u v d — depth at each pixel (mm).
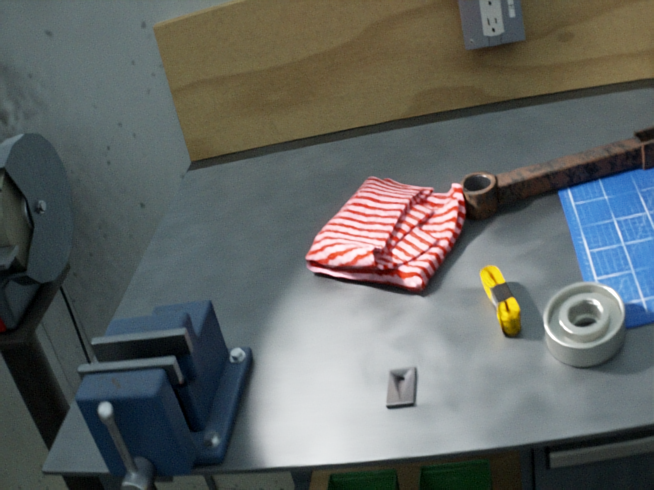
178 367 739
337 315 949
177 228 1241
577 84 1227
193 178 1370
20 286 1335
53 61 1387
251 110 1356
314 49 1281
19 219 1232
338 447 778
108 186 1505
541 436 709
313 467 771
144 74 1372
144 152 1453
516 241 960
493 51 1228
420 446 748
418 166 1176
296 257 1075
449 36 1230
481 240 984
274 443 808
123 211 1528
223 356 904
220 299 1048
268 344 943
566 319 785
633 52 1179
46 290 1399
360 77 1292
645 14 1144
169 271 1143
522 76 1239
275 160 1330
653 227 893
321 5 1241
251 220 1192
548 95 1242
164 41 1317
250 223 1185
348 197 1162
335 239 1003
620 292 824
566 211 974
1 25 1366
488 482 1469
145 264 1181
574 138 1113
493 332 844
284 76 1314
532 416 733
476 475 1465
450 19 1215
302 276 1035
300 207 1180
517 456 1582
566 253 912
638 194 955
